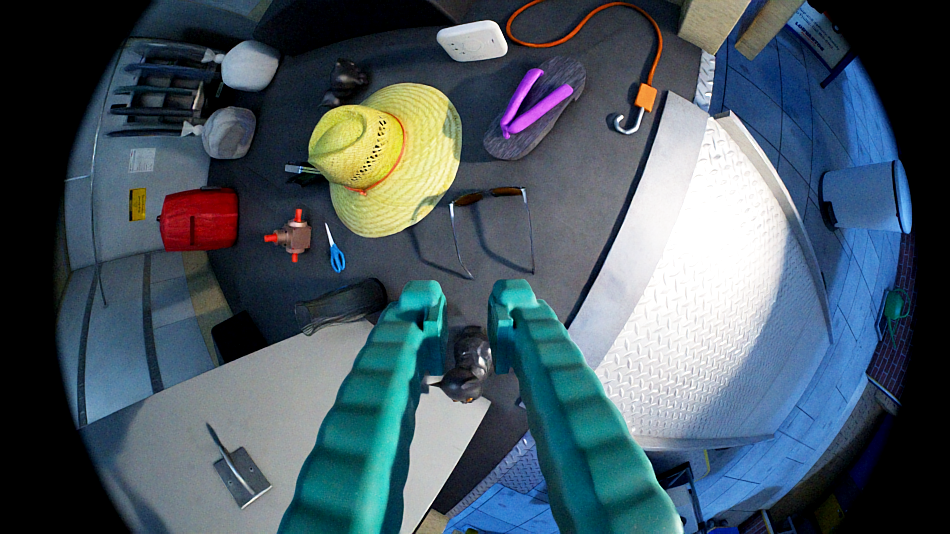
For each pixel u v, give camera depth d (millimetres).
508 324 128
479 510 1446
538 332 120
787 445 528
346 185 427
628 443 57
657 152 310
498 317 130
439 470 305
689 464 607
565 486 52
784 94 337
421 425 375
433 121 414
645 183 328
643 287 359
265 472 167
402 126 406
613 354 398
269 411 247
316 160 341
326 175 401
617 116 319
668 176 311
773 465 569
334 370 393
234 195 826
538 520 1279
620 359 401
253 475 150
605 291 382
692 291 355
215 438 149
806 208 449
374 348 103
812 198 413
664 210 325
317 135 350
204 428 146
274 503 139
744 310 362
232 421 190
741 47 147
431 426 381
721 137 262
